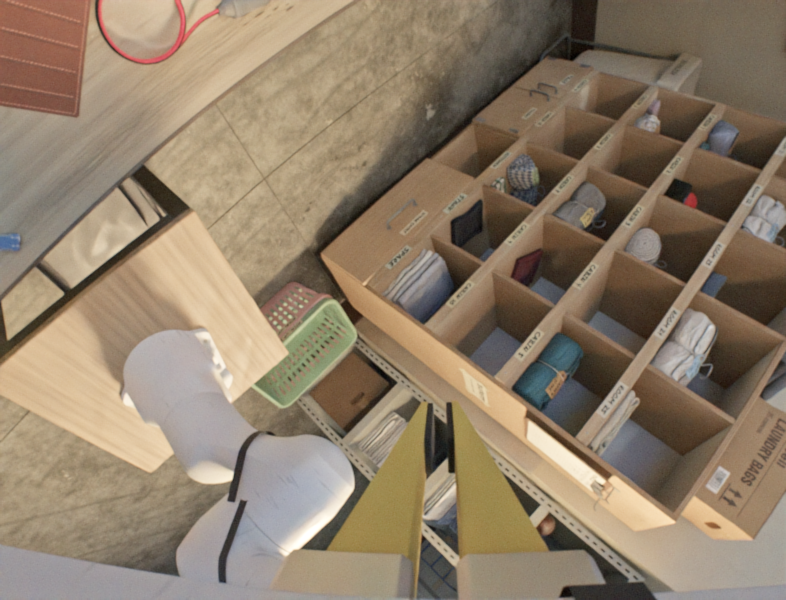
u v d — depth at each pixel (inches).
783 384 46.77
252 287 70.05
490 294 64.35
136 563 88.50
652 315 58.72
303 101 56.61
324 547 166.70
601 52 81.13
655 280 53.16
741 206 51.69
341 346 78.74
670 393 46.40
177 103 15.54
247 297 28.56
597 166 66.89
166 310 24.65
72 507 67.17
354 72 59.04
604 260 54.73
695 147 59.41
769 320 56.22
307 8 16.60
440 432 112.81
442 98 73.82
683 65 69.12
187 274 24.34
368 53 58.54
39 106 12.36
